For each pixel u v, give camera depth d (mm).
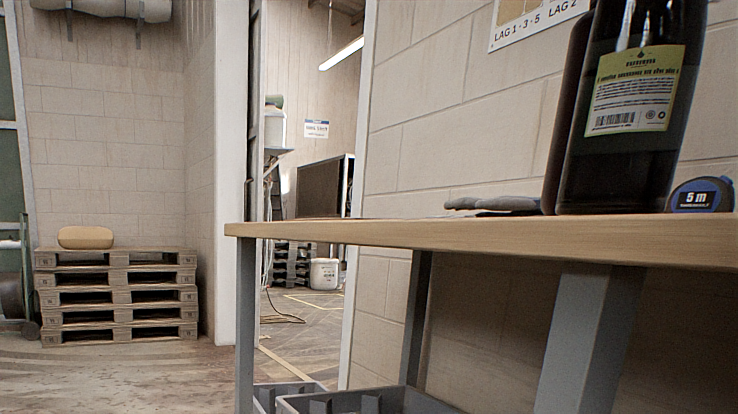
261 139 3286
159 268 3785
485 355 1231
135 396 2662
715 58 738
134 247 4172
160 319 3969
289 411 1148
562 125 446
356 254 1760
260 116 3241
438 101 1318
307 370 3188
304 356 3535
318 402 1244
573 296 380
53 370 3121
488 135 1167
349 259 1809
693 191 675
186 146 4366
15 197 4403
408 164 1460
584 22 419
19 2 3798
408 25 1410
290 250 7436
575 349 382
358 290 1789
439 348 1394
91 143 4224
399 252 1537
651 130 348
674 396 833
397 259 1550
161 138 4376
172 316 4232
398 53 1463
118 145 4290
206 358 3449
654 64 337
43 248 3810
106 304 3766
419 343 1414
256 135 3320
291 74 8697
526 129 1067
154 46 4159
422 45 1361
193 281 3882
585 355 375
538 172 1048
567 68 441
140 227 4542
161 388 2799
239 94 3338
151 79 4218
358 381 1839
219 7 3151
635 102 347
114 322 3826
